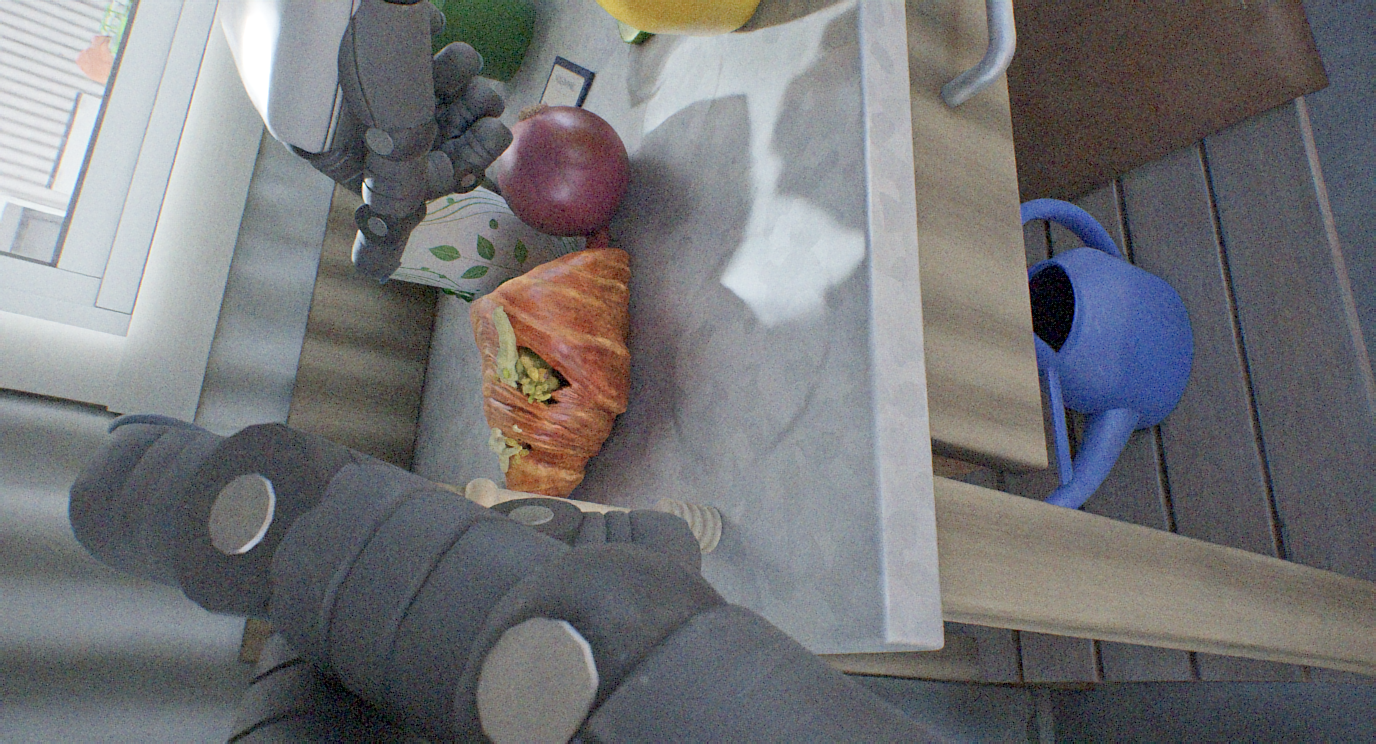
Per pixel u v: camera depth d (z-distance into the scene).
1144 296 0.882
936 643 0.310
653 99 0.540
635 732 0.079
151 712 0.655
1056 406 0.856
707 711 0.079
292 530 0.107
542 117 0.501
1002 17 0.425
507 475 0.486
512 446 0.468
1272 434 0.835
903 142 0.381
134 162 0.774
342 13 0.344
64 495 0.659
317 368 0.743
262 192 0.790
